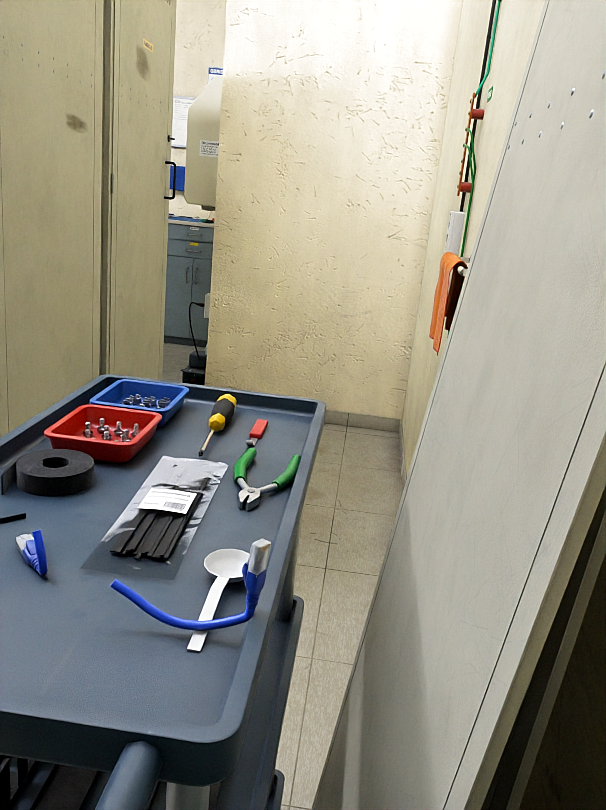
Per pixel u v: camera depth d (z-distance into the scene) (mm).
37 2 1356
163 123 2198
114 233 1902
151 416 849
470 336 705
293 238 3340
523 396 454
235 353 3530
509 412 480
